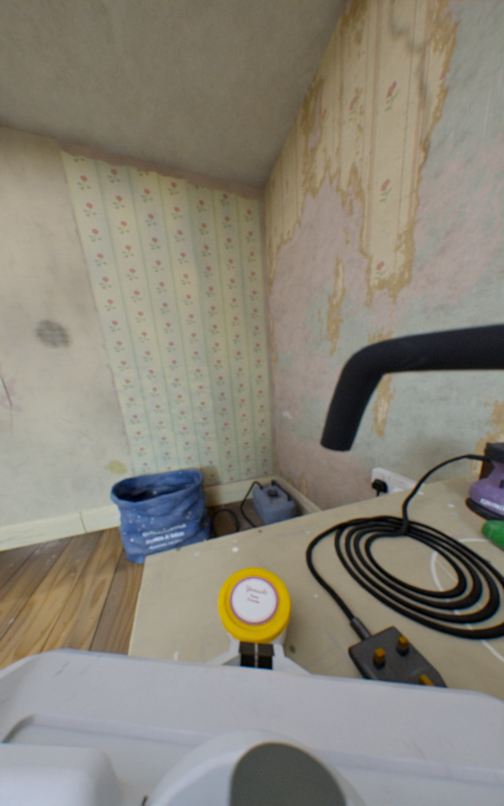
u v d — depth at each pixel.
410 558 0.260
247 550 0.285
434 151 0.488
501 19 0.377
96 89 0.773
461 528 0.307
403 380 0.633
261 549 0.286
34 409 1.091
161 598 0.225
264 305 1.334
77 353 1.097
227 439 1.447
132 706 0.069
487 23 0.392
